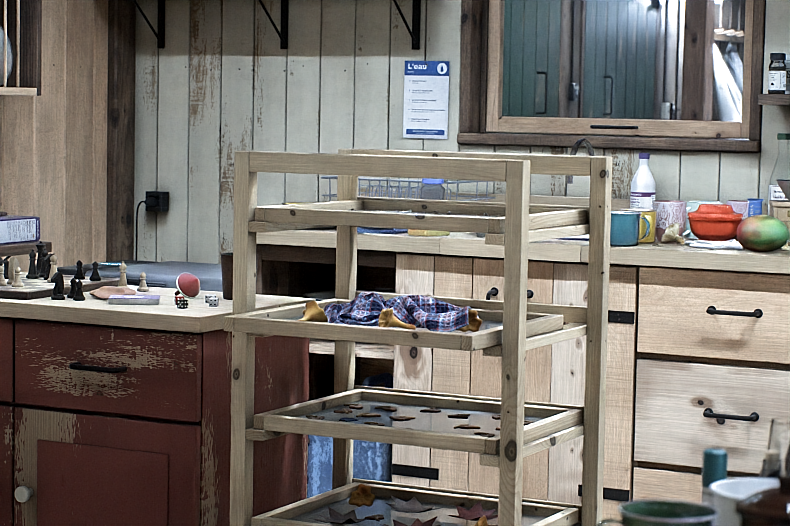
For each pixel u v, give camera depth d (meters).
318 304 3.534
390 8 5.537
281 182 5.730
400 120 5.541
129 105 5.922
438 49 5.473
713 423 4.552
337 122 5.632
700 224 4.821
